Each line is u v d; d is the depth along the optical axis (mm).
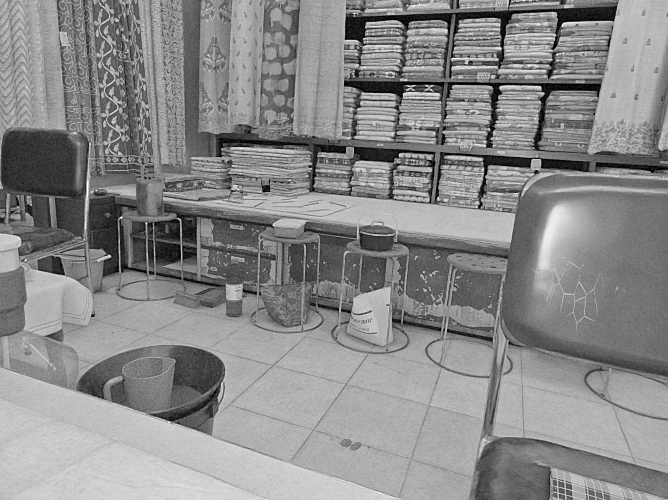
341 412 1515
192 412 997
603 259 692
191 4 3450
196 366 1192
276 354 1891
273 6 2916
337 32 2881
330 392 1631
